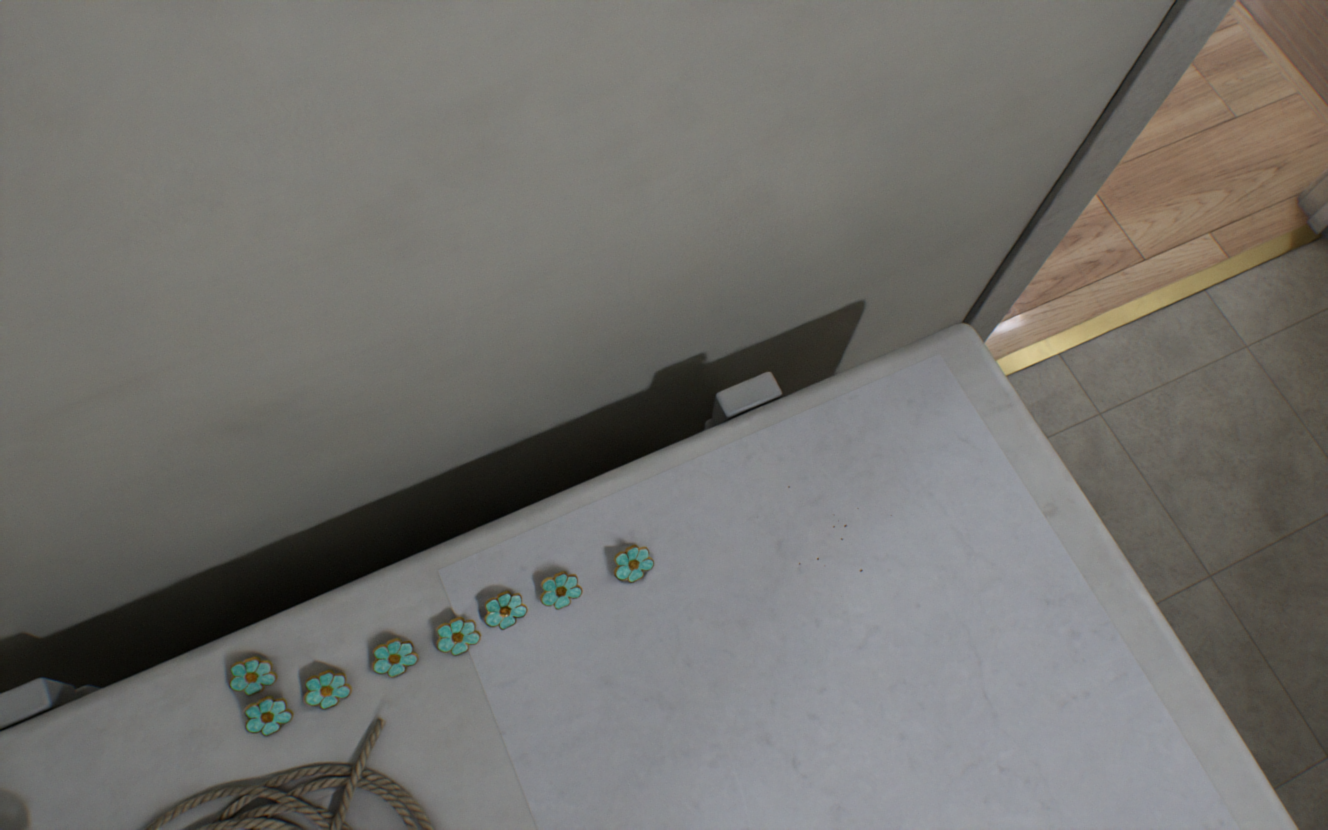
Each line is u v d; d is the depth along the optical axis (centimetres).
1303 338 178.1
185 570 83.9
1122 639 71.8
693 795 67.0
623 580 71.6
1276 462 169.1
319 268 56.1
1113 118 83.0
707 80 56.5
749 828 66.4
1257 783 68.5
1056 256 182.8
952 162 79.6
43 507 65.5
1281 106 197.3
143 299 52.1
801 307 92.3
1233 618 159.0
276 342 60.6
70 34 37.2
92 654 91.0
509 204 58.4
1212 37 203.2
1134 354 175.8
